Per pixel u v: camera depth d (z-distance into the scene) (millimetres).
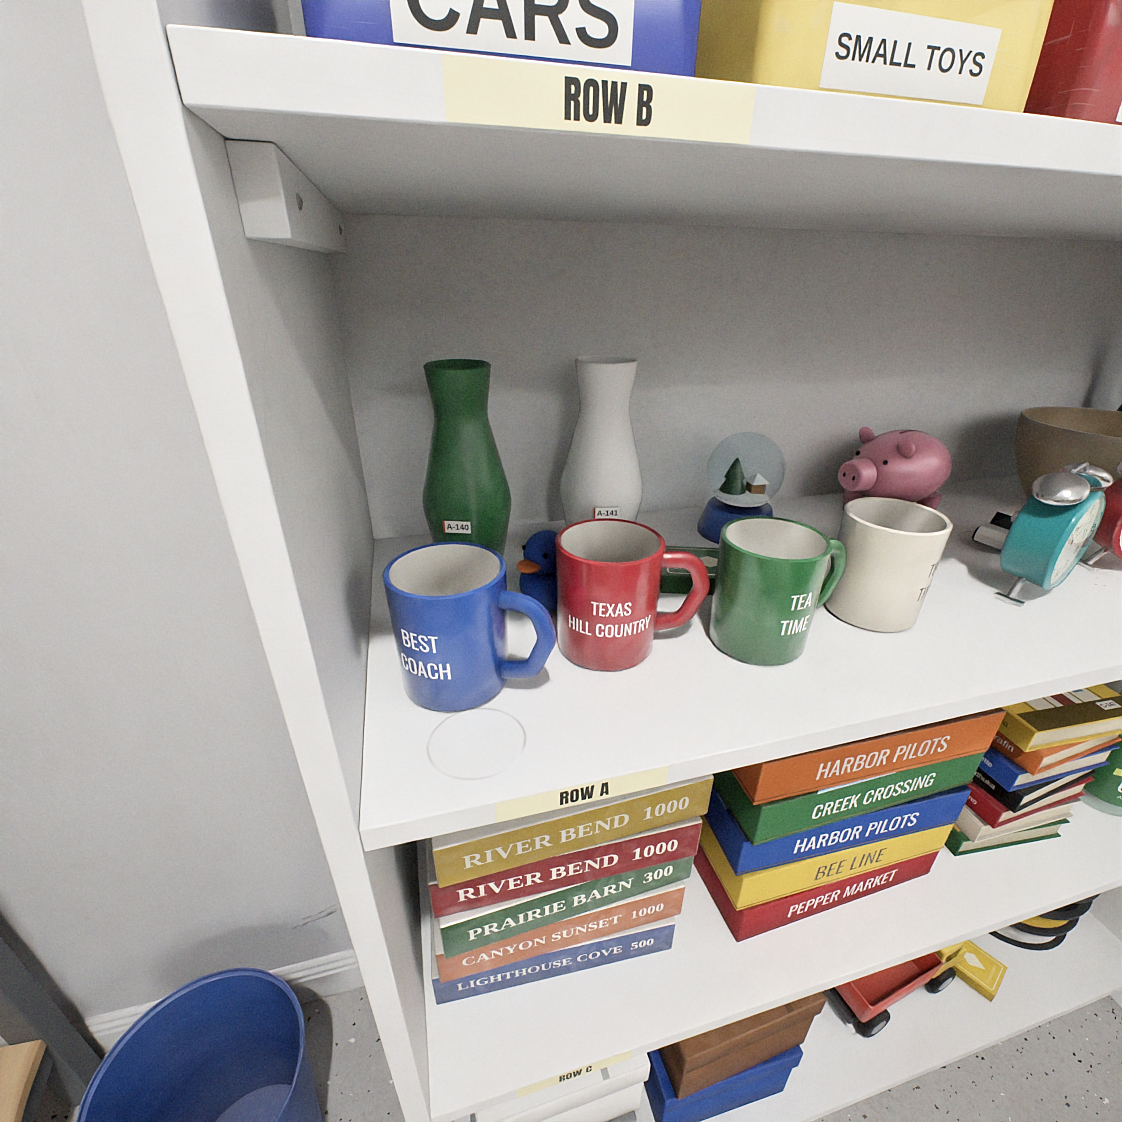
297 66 167
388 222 515
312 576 275
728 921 631
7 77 423
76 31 423
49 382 517
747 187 312
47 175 456
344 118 176
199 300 185
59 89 435
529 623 498
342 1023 981
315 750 278
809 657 460
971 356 757
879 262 662
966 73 260
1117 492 574
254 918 898
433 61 175
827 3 233
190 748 729
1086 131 244
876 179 279
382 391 578
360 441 595
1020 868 704
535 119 189
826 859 599
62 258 481
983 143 234
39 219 466
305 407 309
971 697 420
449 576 429
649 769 356
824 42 239
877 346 711
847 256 648
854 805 563
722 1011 563
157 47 156
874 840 606
